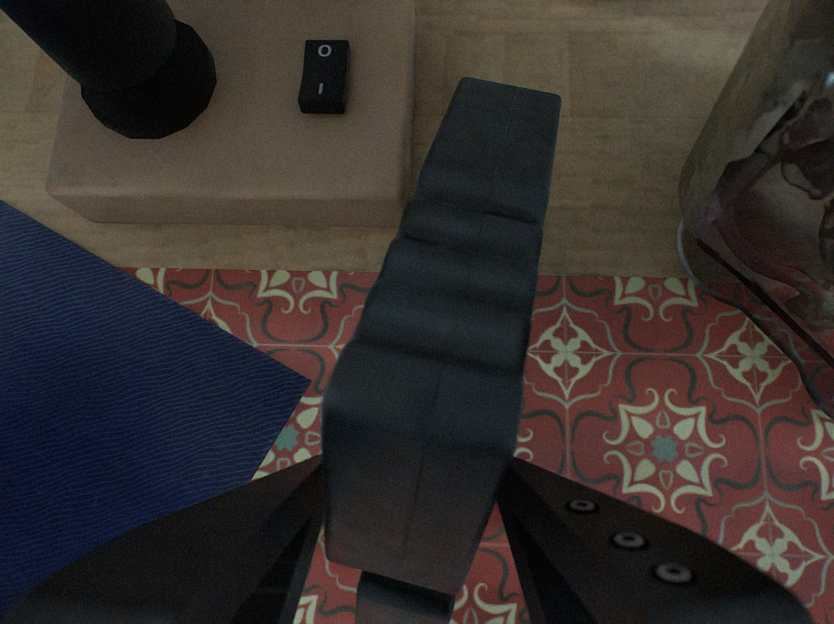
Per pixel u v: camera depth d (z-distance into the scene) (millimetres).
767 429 205
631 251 222
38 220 233
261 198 202
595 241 224
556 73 241
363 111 206
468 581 197
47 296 223
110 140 207
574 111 236
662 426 206
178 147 205
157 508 204
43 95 246
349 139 204
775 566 195
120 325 220
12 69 250
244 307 221
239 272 224
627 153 231
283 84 209
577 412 208
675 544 83
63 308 222
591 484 203
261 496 105
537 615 109
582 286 219
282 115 207
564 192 229
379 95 207
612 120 235
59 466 209
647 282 218
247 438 209
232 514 95
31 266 226
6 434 212
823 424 205
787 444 204
